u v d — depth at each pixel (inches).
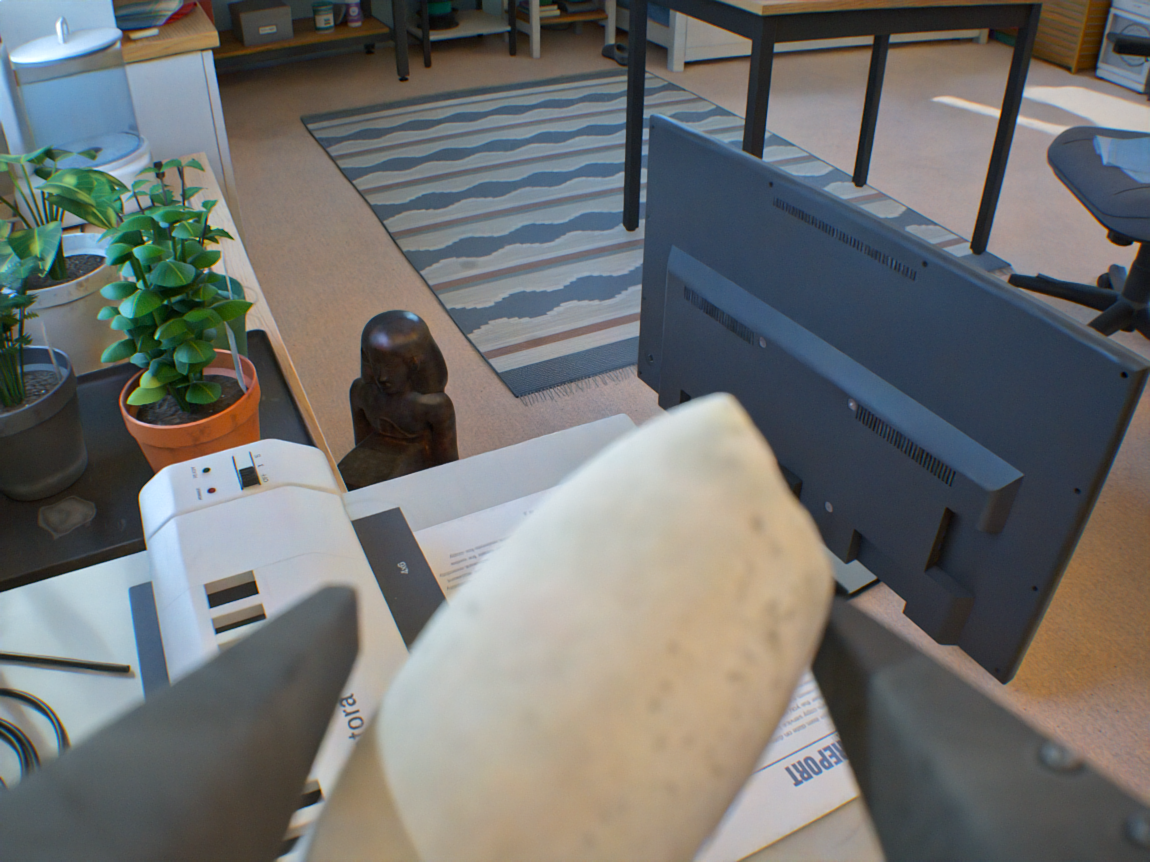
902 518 51.92
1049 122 140.55
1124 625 56.34
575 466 25.39
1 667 19.61
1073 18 163.02
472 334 85.46
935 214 108.48
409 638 18.82
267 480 20.39
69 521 29.26
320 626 3.42
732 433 3.38
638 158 97.87
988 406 45.27
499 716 2.96
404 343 51.66
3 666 19.63
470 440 73.05
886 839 2.78
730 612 3.06
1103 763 48.16
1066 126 139.37
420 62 163.05
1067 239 103.84
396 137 129.40
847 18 74.62
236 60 143.04
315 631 3.37
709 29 155.10
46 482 29.69
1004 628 48.63
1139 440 72.30
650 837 2.94
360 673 16.22
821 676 3.68
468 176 116.64
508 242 100.92
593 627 3.01
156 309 26.02
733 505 3.19
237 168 122.03
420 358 52.57
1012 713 2.77
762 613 3.11
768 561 3.15
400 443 55.39
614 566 3.10
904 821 2.64
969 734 2.64
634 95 93.36
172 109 57.54
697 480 3.23
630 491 3.26
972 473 46.39
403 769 3.03
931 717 2.76
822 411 55.23
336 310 89.82
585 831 2.87
